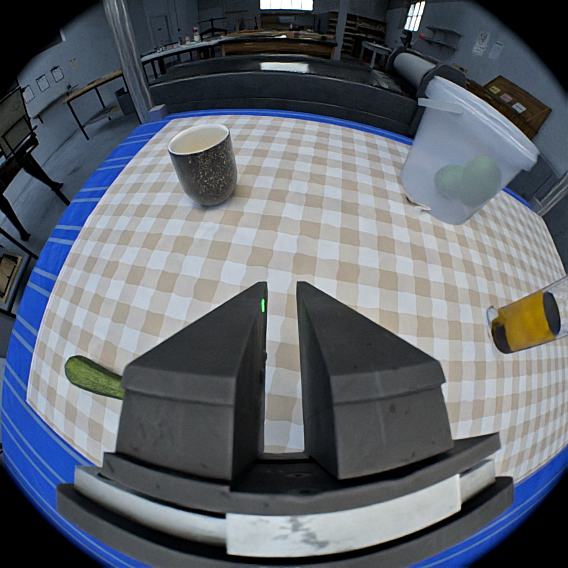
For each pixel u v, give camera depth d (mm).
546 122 540
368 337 50
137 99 352
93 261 240
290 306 227
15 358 158
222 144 195
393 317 225
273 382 194
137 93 332
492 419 163
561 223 531
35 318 194
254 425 55
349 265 250
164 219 271
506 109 723
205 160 196
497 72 813
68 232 263
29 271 1061
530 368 189
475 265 262
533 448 125
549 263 290
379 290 238
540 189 662
